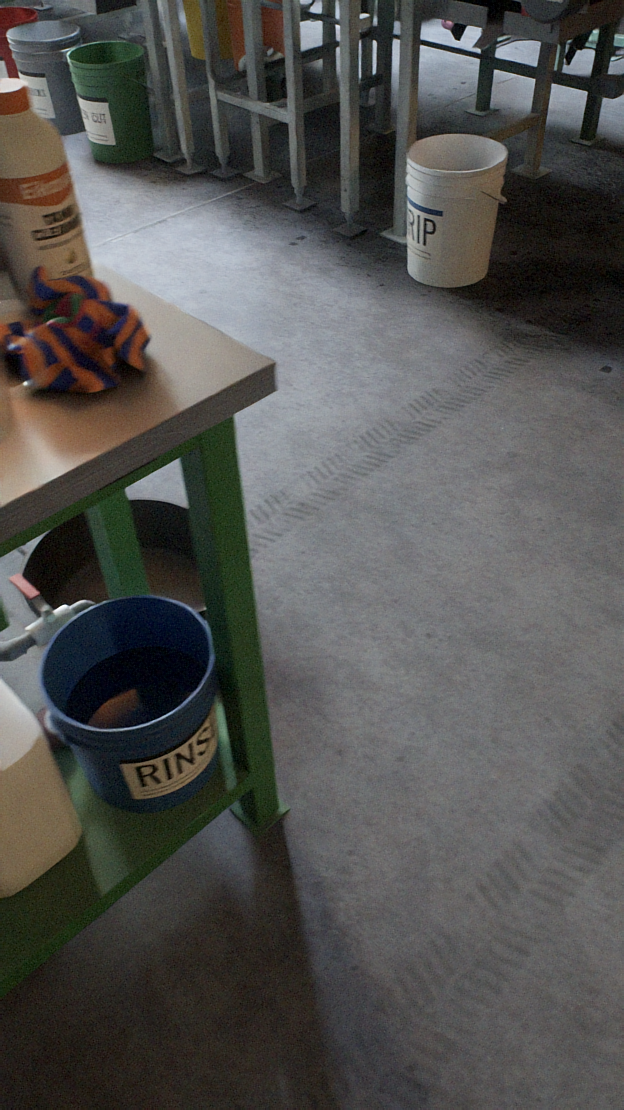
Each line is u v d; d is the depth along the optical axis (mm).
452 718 1652
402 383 2463
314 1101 1216
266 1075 1240
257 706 1294
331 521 2057
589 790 1536
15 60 3781
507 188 3376
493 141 2733
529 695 1684
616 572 1909
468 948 1352
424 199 2671
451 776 1564
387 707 1674
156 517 1960
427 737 1623
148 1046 1271
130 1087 1236
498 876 1431
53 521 843
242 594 1124
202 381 870
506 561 1943
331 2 3884
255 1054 1259
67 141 3878
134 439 809
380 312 2747
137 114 3587
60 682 1311
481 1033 1269
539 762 1579
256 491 2144
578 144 3652
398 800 1534
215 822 1515
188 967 1346
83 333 866
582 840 1471
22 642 1537
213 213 3309
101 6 3322
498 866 1443
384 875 1438
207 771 1362
